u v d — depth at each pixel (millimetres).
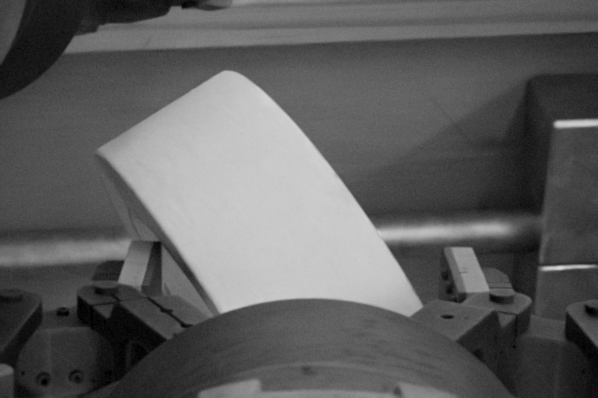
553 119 596
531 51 622
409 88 624
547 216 602
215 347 222
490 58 621
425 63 619
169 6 447
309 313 229
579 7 590
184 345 230
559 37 620
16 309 308
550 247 608
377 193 646
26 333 303
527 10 589
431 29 588
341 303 234
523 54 622
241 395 169
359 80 619
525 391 318
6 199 627
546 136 604
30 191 627
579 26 594
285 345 216
